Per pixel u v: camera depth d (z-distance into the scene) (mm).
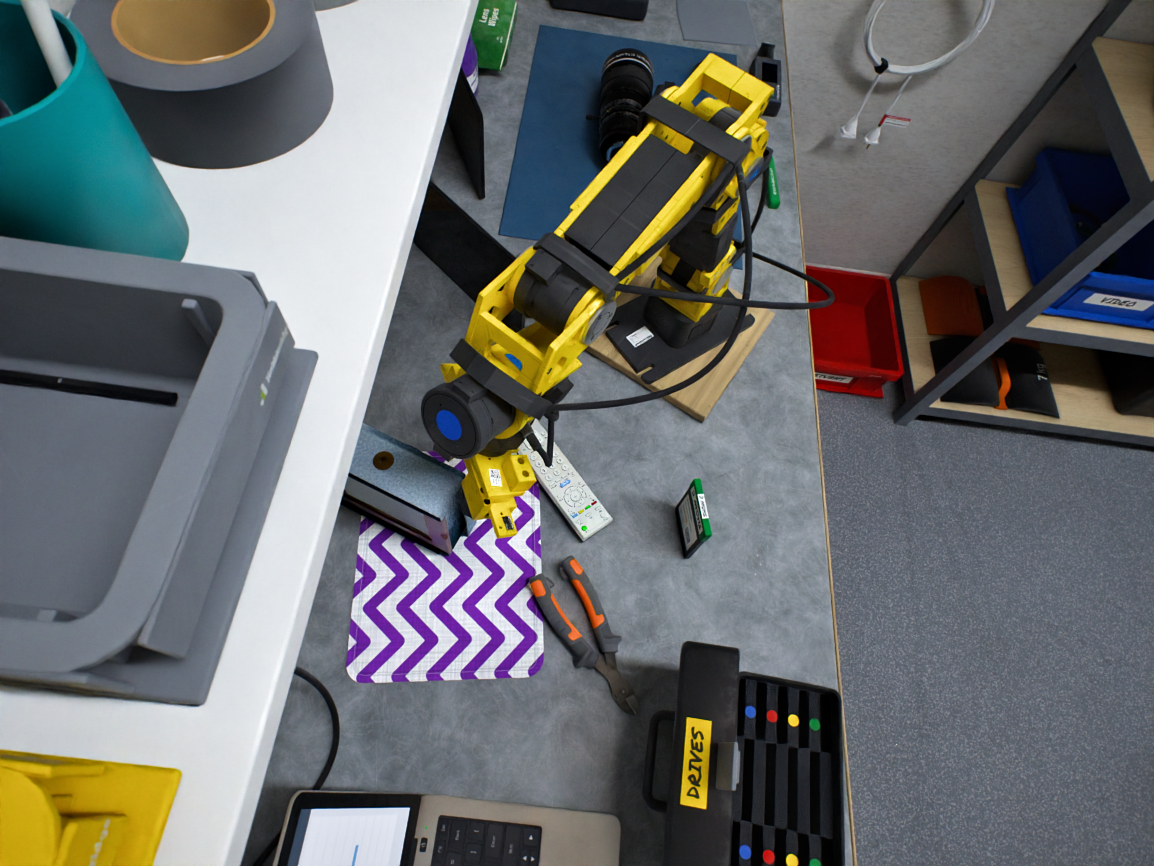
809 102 1687
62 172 260
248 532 261
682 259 813
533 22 1333
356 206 364
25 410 287
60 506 270
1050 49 1513
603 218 535
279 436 280
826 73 1615
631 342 963
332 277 341
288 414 285
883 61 1507
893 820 1547
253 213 355
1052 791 1607
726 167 526
